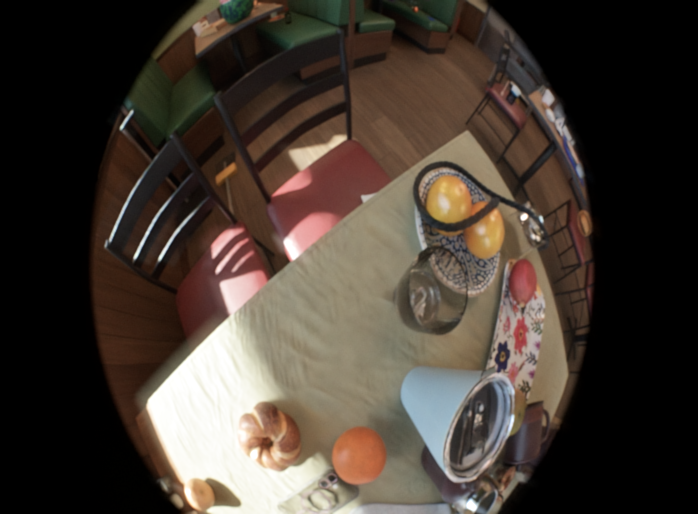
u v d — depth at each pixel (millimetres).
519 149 1378
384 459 187
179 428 227
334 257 307
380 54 1473
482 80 1689
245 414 230
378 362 273
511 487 171
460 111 1413
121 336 309
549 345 256
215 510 181
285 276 301
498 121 1455
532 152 1407
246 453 208
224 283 558
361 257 307
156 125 675
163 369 484
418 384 205
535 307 273
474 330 279
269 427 217
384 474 228
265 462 208
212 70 1329
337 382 267
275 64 337
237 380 263
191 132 965
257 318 287
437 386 160
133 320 405
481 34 1806
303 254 309
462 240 308
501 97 877
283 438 216
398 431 247
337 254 308
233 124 362
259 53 1582
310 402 260
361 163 650
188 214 1025
